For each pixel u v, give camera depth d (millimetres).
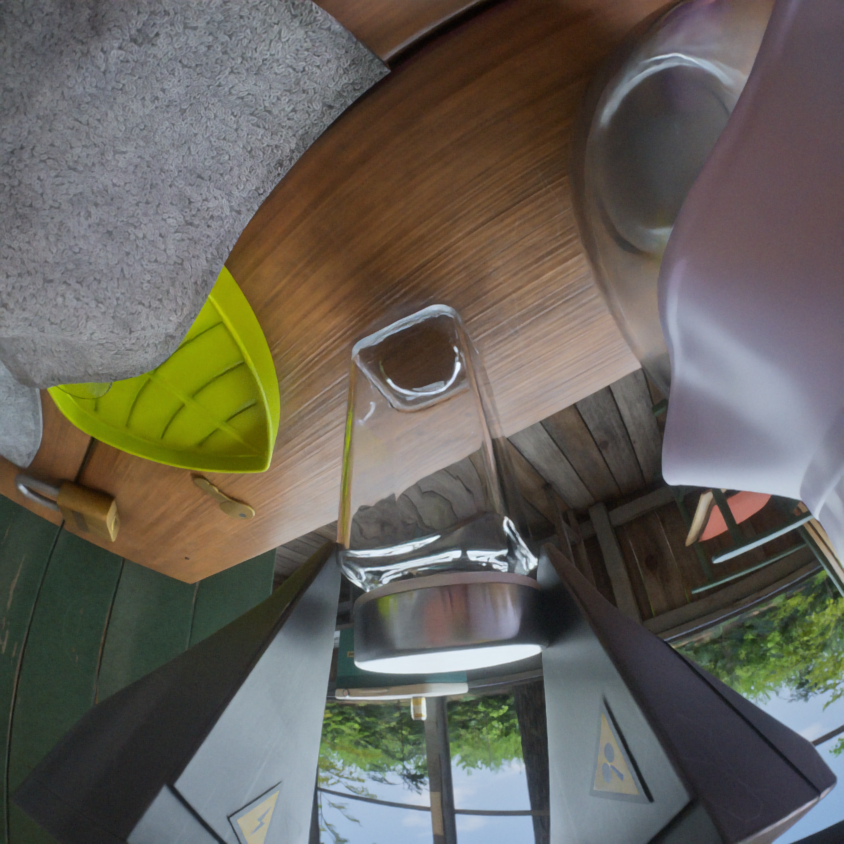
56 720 325
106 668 441
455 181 97
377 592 74
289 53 55
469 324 137
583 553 1673
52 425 158
